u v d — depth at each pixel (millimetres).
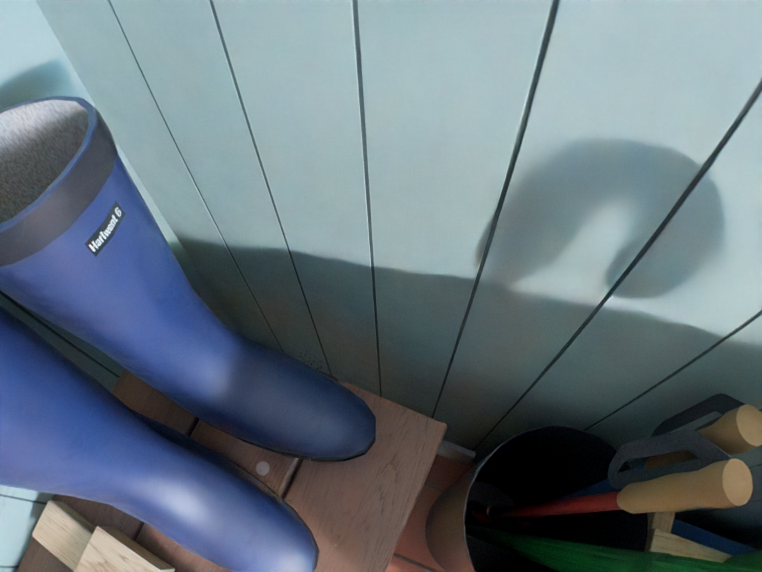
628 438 474
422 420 481
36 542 429
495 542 618
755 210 176
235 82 260
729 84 136
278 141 297
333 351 651
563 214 248
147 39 245
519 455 591
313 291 498
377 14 183
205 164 359
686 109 156
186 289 315
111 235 212
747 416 253
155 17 226
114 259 222
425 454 466
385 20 185
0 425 180
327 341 624
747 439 248
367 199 319
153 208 469
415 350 521
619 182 209
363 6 182
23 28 238
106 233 208
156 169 398
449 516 511
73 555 398
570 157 211
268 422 403
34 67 263
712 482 245
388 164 276
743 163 161
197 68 258
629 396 393
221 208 417
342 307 503
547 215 254
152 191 443
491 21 165
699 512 589
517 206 260
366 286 435
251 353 402
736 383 296
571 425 514
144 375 342
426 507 865
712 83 140
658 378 345
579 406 460
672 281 248
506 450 542
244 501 377
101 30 248
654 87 156
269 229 416
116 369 509
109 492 296
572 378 414
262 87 255
